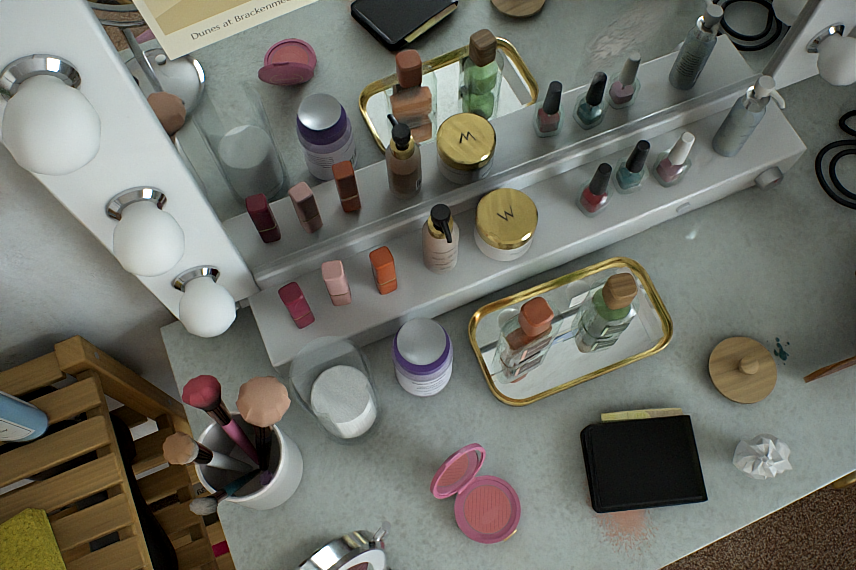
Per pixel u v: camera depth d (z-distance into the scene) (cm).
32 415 68.7
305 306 69.6
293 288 67.8
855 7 72.4
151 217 50.6
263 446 66.1
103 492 83.4
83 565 67.1
